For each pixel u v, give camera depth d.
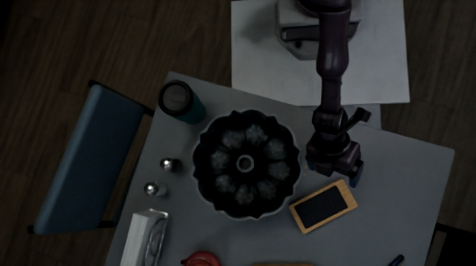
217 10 1.851
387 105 1.671
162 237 1.002
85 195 1.079
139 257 0.890
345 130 0.762
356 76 1.108
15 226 1.881
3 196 1.912
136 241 0.885
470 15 1.661
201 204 1.000
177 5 1.888
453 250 0.976
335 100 0.659
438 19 1.681
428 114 1.639
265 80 1.149
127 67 1.890
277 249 0.956
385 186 0.934
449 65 1.650
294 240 0.952
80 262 1.806
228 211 0.910
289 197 0.870
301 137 0.980
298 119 0.987
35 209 1.876
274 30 1.164
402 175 0.931
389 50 1.102
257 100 1.011
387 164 0.939
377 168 0.942
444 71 1.650
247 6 1.187
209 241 0.985
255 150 0.969
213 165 0.995
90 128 1.004
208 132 0.932
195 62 1.837
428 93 1.650
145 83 1.864
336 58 0.605
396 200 0.926
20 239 1.869
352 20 0.957
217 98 1.029
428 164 0.924
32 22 2.008
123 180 1.822
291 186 0.893
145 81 1.866
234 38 1.181
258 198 0.973
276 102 1.002
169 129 1.040
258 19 1.176
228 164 0.991
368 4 1.128
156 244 0.994
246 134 0.994
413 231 0.911
